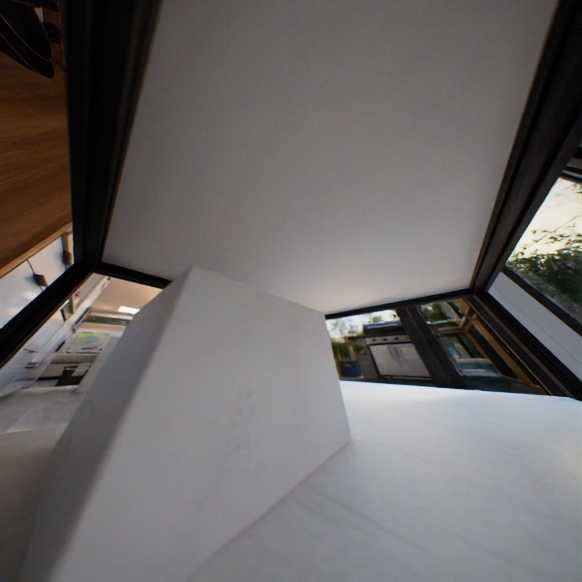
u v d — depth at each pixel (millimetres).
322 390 263
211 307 188
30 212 496
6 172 499
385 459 207
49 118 658
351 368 2933
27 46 541
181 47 164
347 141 237
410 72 180
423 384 1981
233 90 191
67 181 602
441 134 231
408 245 458
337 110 207
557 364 523
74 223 330
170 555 95
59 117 688
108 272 513
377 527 124
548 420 327
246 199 321
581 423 311
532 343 576
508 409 398
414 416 358
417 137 234
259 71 179
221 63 174
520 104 204
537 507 139
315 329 337
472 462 199
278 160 259
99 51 151
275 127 222
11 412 1057
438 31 158
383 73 181
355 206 339
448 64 176
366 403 465
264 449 158
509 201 301
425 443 245
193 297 178
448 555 106
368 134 230
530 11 149
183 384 136
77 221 325
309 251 479
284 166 267
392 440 255
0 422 883
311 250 474
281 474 159
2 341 339
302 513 136
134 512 93
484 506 140
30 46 587
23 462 209
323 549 110
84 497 87
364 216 363
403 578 95
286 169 271
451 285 716
